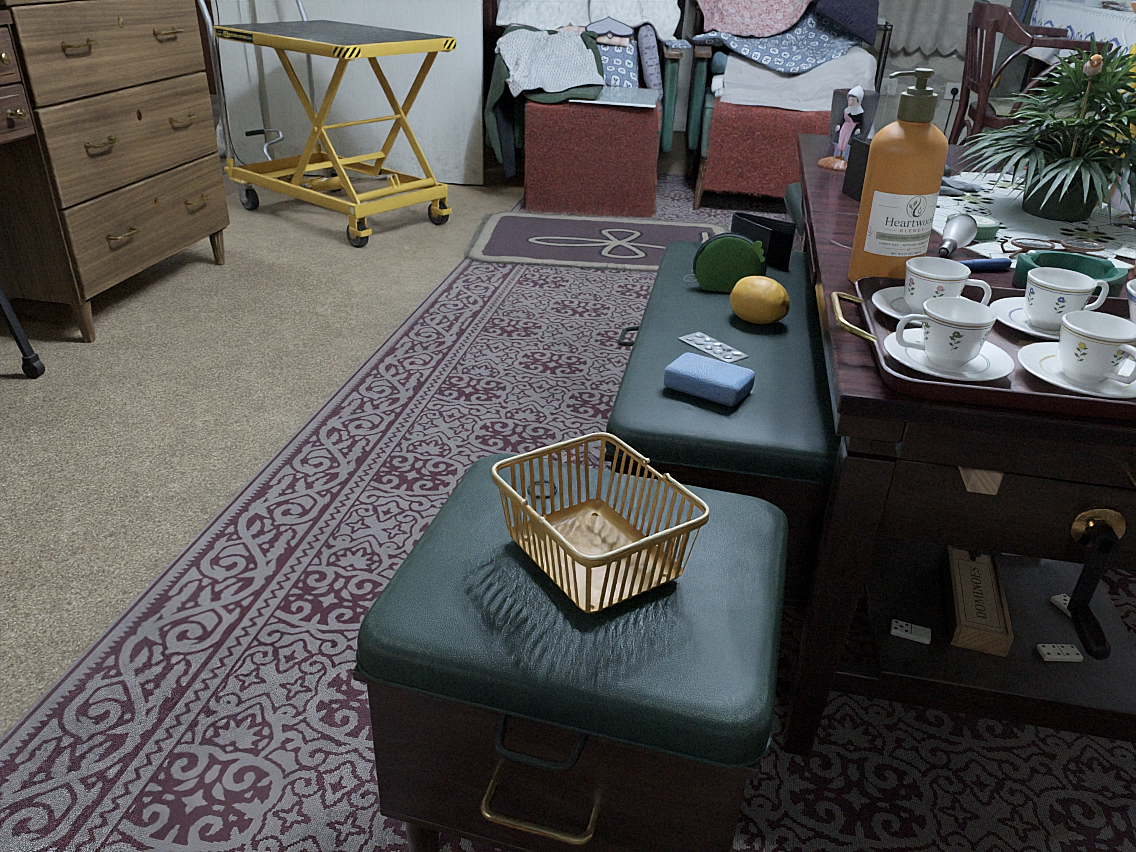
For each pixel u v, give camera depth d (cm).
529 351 223.1
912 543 128.2
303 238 299.5
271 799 106.4
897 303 92.1
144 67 221.9
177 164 240.0
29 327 227.3
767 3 356.3
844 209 128.8
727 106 322.3
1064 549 92.0
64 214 202.1
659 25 356.7
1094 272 100.5
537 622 74.9
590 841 78.8
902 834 105.1
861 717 120.8
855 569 97.8
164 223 237.8
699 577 80.8
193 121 244.5
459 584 78.8
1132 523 89.0
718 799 71.7
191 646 128.4
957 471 90.2
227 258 279.1
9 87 180.0
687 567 81.9
